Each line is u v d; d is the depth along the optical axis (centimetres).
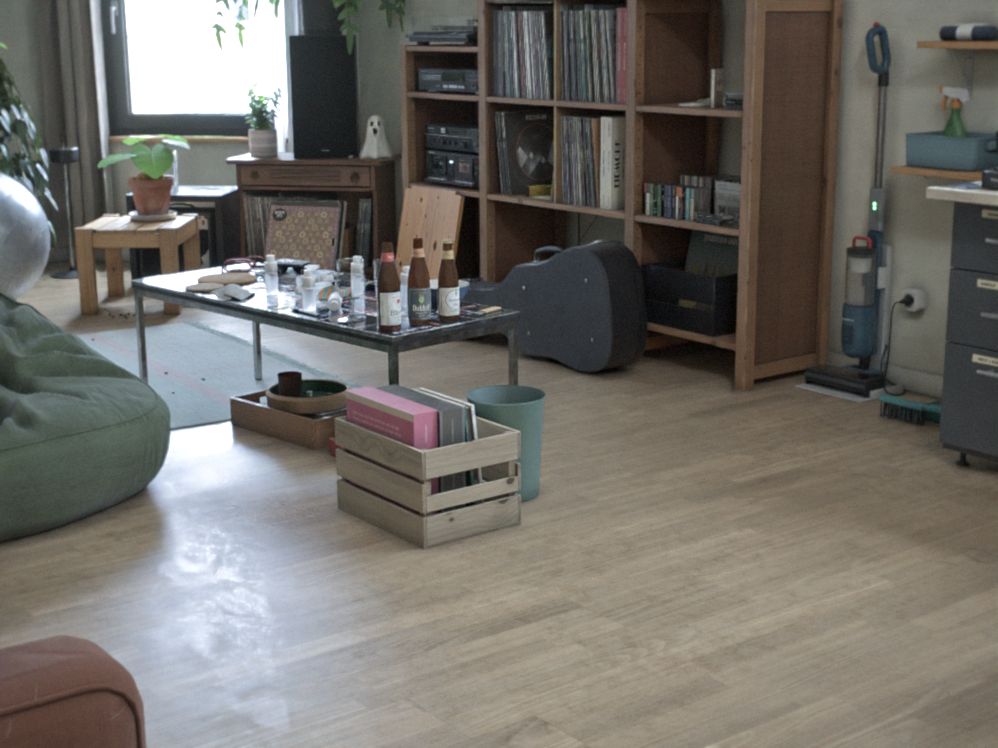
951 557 330.9
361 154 660.8
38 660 136.7
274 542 343.8
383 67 697.0
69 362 384.8
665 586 315.3
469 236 643.5
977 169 423.4
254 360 496.8
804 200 482.9
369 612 302.6
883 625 294.1
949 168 428.6
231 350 543.5
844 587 313.9
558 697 264.0
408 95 608.0
